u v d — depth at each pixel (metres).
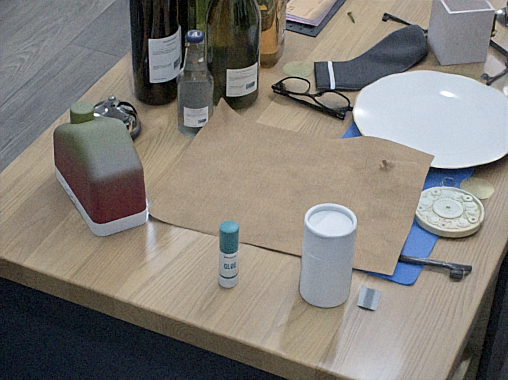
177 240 1.562
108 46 3.705
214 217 1.601
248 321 1.444
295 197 1.638
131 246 1.550
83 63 3.620
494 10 1.888
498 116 1.792
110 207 1.539
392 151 1.689
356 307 1.470
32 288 1.569
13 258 1.524
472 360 2.151
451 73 1.918
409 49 1.935
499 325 2.136
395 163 1.660
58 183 1.653
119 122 1.547
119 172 1.519
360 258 1.533
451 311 1.470
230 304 1.467
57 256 1.530
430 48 1.979
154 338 1.519
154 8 1.704
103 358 1.592
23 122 3.358
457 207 1.615
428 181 1.678
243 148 1.732
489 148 1.723
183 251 1.545
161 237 1.566
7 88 3.496
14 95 3.467
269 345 1.413
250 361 1.431
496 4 2.109
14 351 1.674
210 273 1.512
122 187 1.531
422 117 1.794
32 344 1.645
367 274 1.520
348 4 2.093
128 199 1.547
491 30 2.002
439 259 1.548
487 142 1.741
